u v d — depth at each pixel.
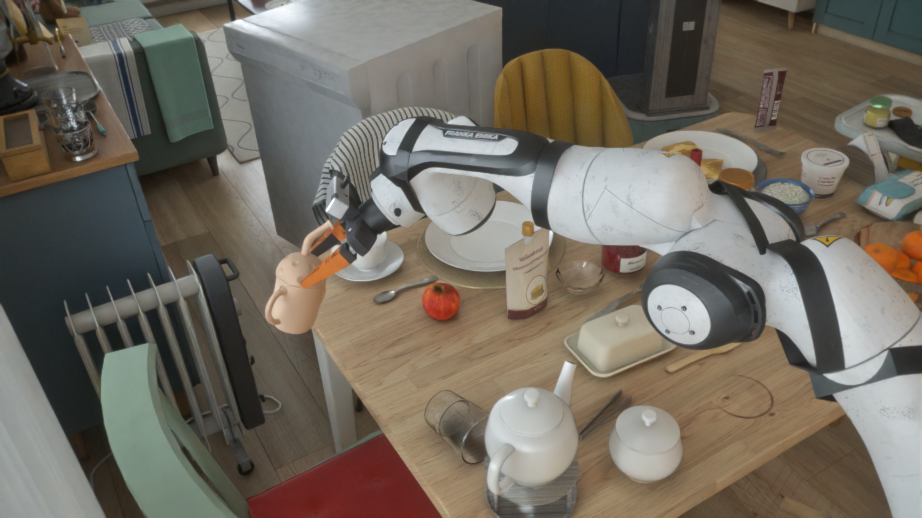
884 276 0.726
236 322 1.883
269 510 1.419
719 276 0.744
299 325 1.190
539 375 1.286
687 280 0.748
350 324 1.415
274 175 2.737
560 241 1.598
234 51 2.485
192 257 2.957
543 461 0.968
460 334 1.379
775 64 4.248
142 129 3.163
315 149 2.464
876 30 4.244
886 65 4.171
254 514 1.421
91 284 1.892
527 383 1.272
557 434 0.973
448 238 1.607
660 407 1.216
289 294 1.169
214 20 5.302
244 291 2.766
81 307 1.906
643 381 1.264
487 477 0.955
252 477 2.085
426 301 1.389
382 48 2.220
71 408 2.025
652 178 0.803
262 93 2.540
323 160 2.460
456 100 2.478
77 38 3.393
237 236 3.064
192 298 2.746
